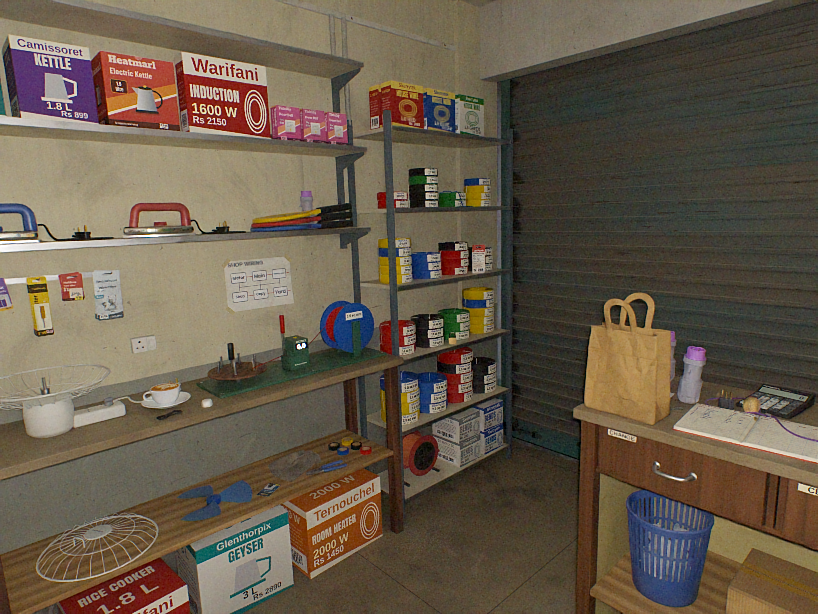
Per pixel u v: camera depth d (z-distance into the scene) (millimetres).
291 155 2263
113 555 1677
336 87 2326
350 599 2035
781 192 2213
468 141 2690
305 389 1969
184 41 1808
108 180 1798
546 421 3256
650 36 2332
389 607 1987
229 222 2107
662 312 2644
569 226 2951
